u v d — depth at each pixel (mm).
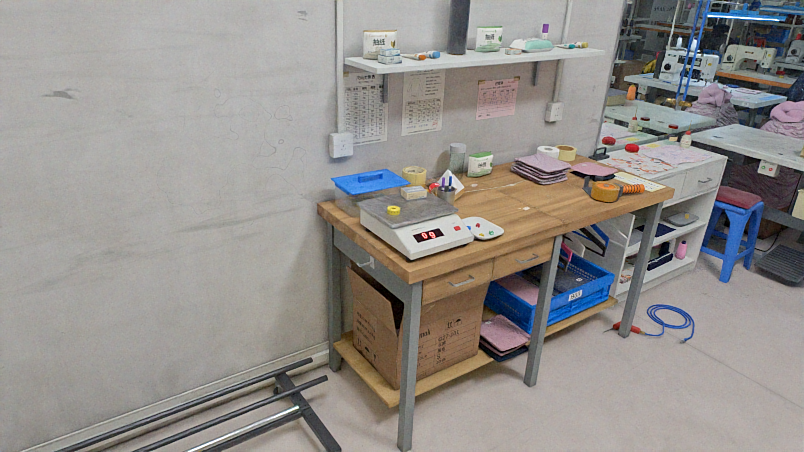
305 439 2161
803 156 3164
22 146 1587
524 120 2730
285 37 1902
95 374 1963
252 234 2111
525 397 2423
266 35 1863
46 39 1527
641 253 2651
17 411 1856
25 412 1873
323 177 2196
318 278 2368
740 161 3339
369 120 2218
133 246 1872
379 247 1886
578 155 2900
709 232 3714
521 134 2755
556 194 2393
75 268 1792
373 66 1903
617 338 2838
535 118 2770
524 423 2285
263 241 2149
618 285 3025
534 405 2381
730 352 2774
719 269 3546
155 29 1669
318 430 2066
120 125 1712
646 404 2416
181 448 2096
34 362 1829
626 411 2373
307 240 2264
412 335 1897
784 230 4134
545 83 2717
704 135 3517
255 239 2126
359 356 2372
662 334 2886
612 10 2797
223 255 2074
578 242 2510
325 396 2376
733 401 2457
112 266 1857
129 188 1795
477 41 2290
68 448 1915
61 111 1610
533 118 2761
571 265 2968
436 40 2260
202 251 2021
